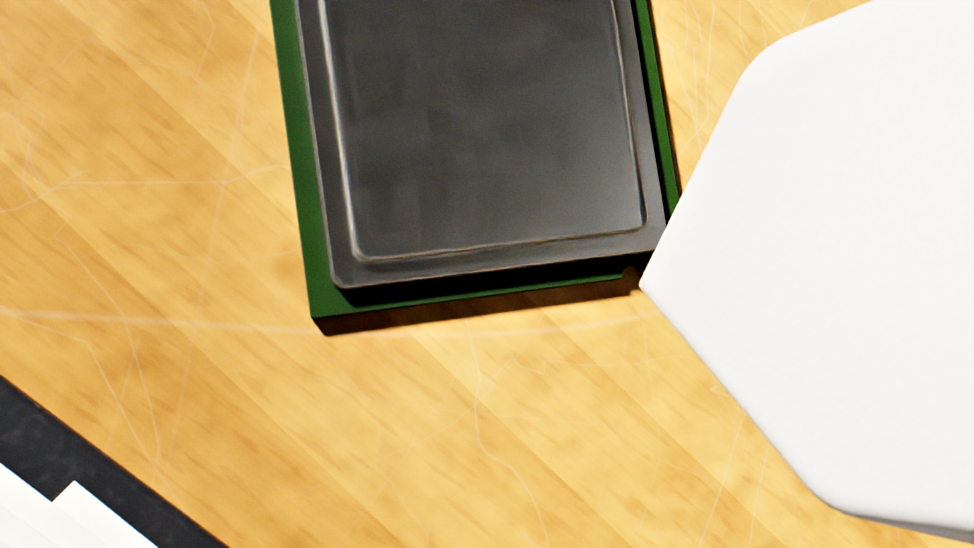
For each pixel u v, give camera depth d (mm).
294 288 146
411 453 148
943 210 52
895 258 53
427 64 152
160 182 143
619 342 158
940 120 54
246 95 148
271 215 147
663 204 162
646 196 160
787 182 63
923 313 51
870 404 51
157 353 140
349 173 147
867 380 52
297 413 144
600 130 158
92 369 138
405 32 151
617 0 162
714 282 65
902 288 52
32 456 119
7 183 138
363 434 146
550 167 155
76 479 120
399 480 147
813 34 67
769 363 58
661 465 158
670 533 157
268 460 143
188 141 145
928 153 54
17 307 136
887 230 55
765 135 66
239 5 149
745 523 160
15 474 118
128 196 142
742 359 60
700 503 159
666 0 168
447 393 150
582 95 158
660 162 162
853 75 61
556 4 158
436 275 149
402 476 147
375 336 149
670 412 159
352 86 148
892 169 56
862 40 62
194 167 145
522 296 155
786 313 59
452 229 150
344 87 148
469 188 151
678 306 67
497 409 152
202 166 145
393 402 148
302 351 146
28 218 138
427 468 148
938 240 51
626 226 157
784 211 62
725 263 65
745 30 171
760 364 59
